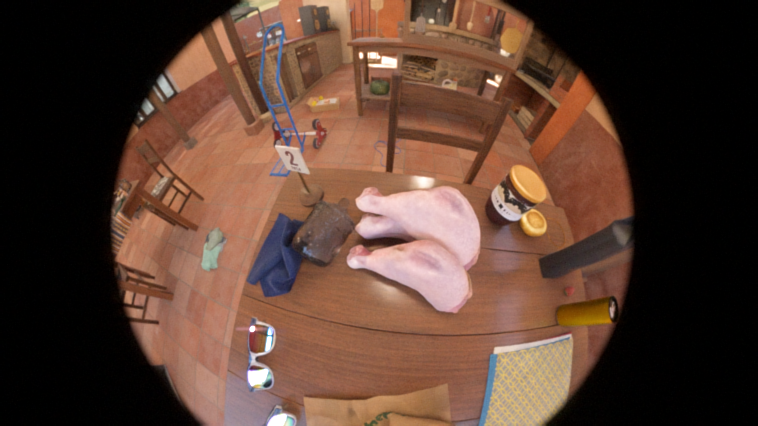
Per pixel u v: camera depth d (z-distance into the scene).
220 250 1.094
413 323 0.252
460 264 0.199
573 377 0.148
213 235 1.129
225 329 0.831
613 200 0.557
